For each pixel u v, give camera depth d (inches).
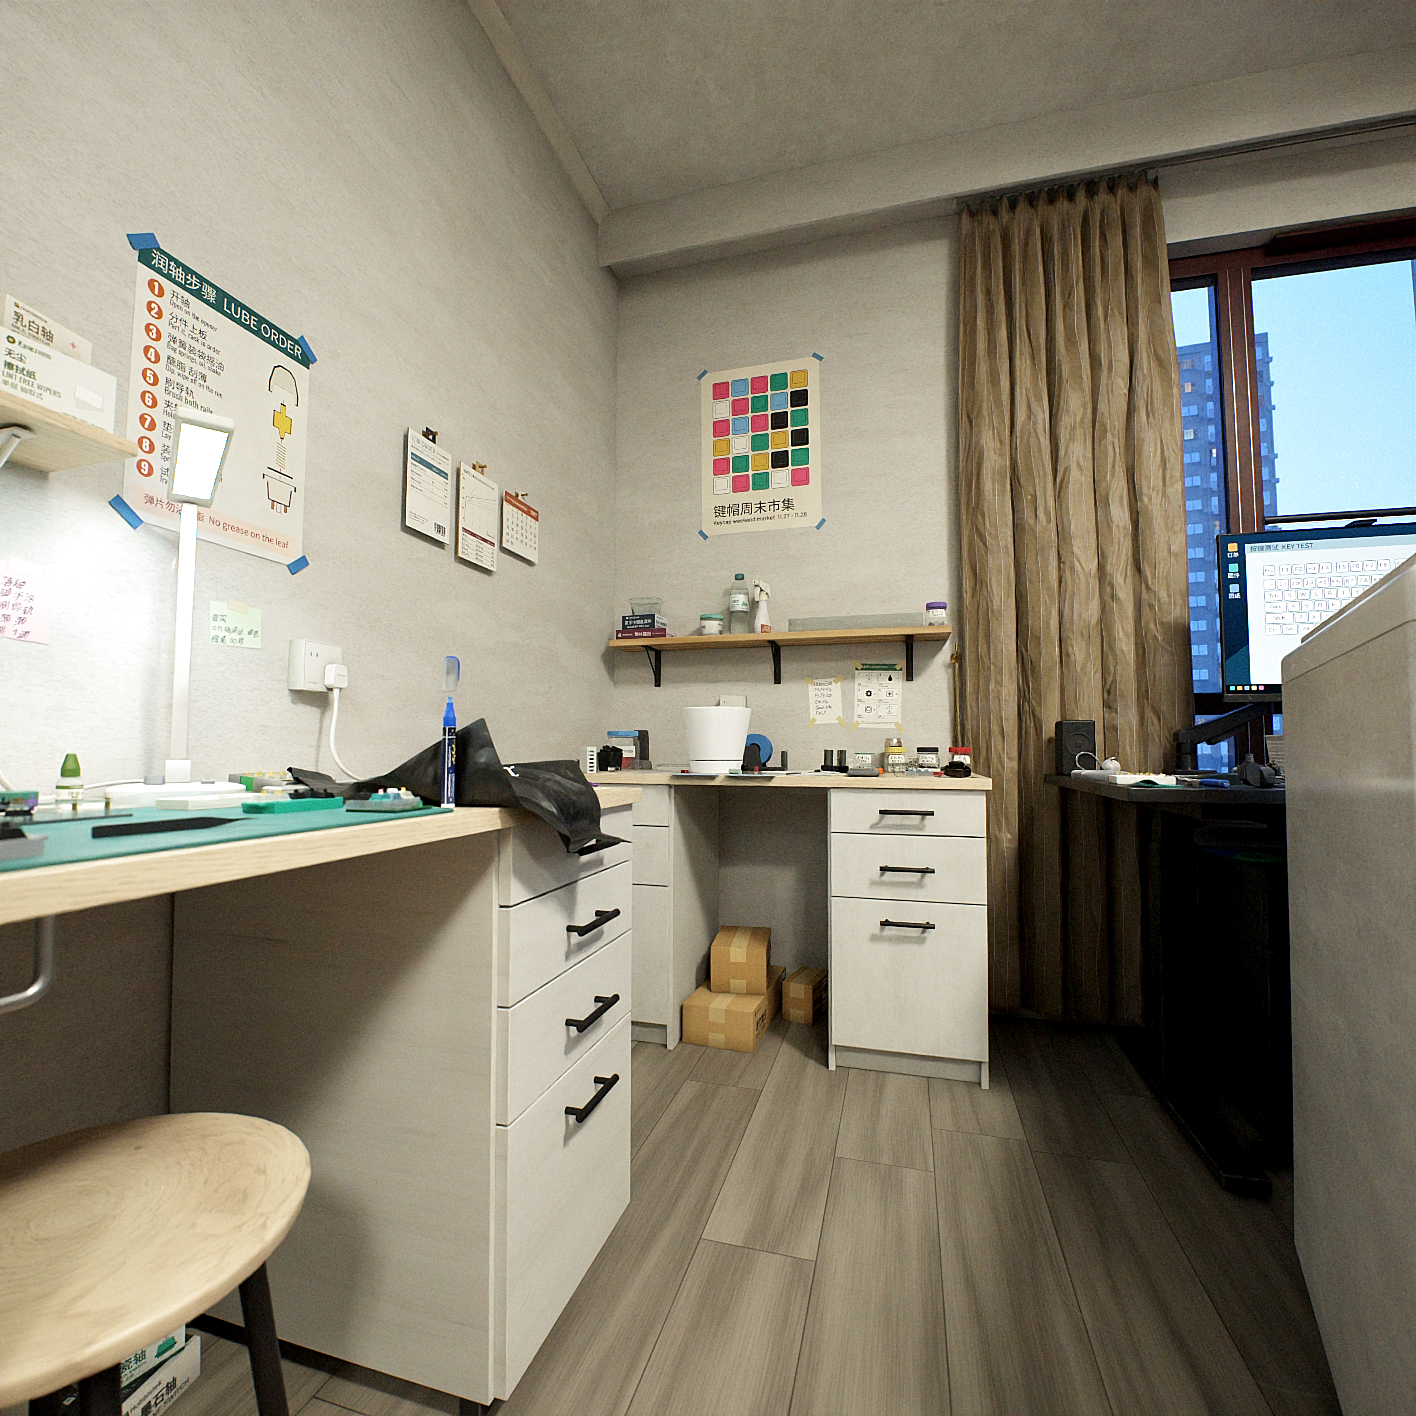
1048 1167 52.80
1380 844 25.55
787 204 89.03
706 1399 33.61
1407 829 22.78
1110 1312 38.77
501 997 33.13
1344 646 29.59
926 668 88.62
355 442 53.05
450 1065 33.30
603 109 80.61
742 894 93.82
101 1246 18.65
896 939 67.61
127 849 17.09
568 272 87.84
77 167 34.54
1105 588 80.59
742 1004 75.58
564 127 82.66
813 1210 47.96
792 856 92.21
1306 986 38.42
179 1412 32.35
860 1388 34.20
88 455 31.37
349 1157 34.68
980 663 84.53
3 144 31.50
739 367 97.56
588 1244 40.72
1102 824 78.46
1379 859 25.69
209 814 26.28
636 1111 61.31
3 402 26.64
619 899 45.91
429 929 33.98
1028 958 81.89
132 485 37.25
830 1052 69.50
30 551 32.77
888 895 68.02
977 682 84.79
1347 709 29.42
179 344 39.73
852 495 92.29
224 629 42.49
